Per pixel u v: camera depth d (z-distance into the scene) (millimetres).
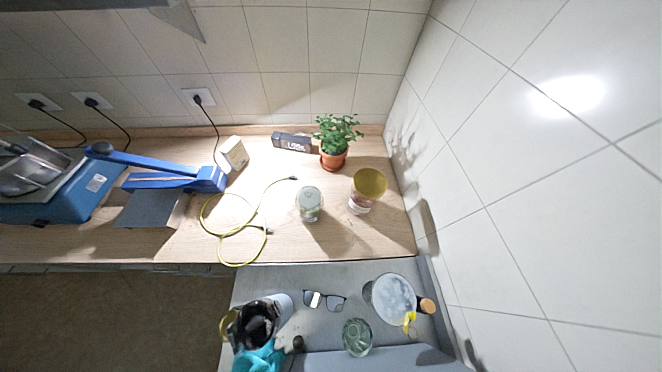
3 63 545
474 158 375
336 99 765
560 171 231
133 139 855
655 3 153
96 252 545
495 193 328
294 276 541
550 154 241
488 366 331
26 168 481
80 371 924
